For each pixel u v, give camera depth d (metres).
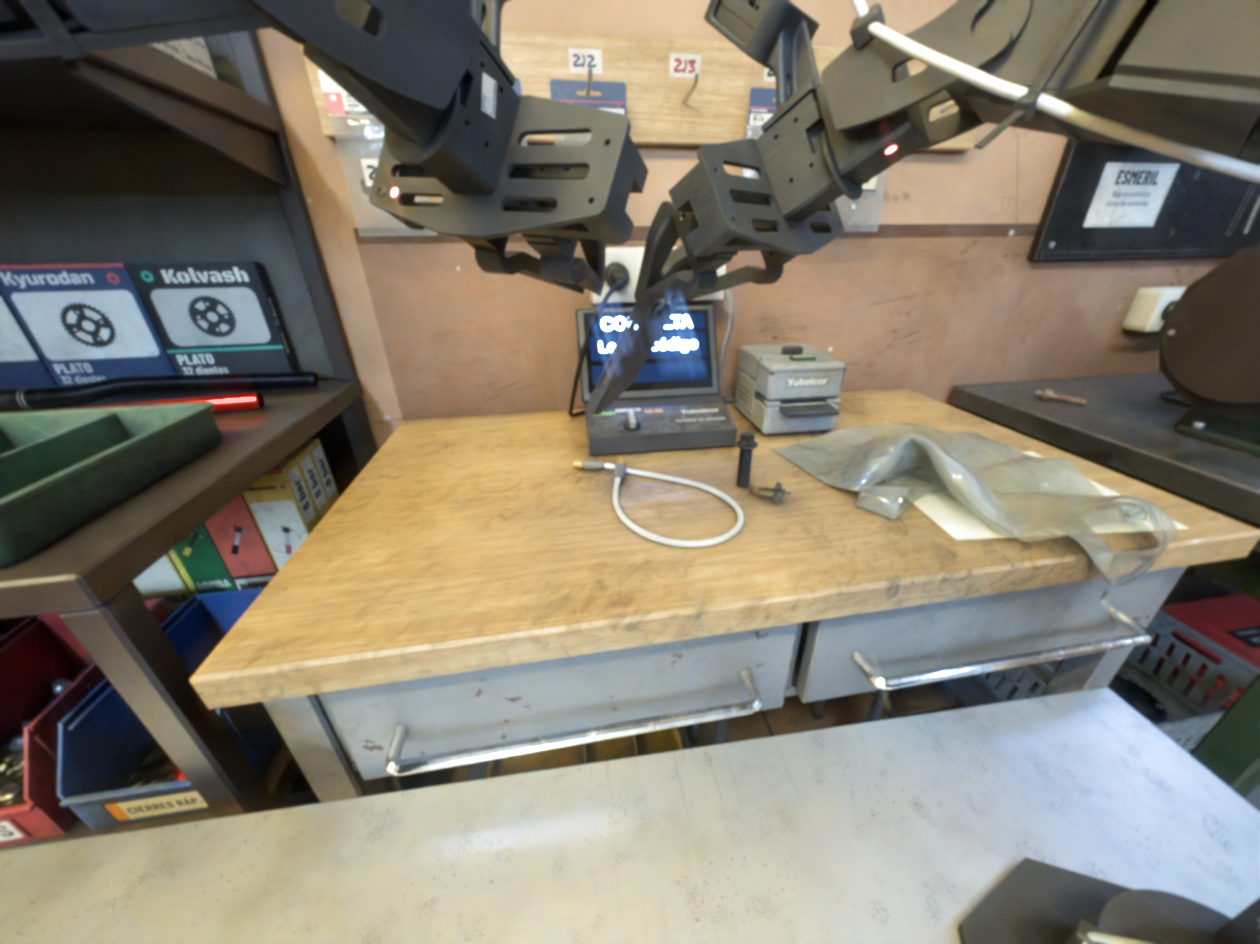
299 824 0.394
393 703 0.390
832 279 0.843
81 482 0.364
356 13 0.149
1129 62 0.141
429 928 0.333
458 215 0.219
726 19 0.239
